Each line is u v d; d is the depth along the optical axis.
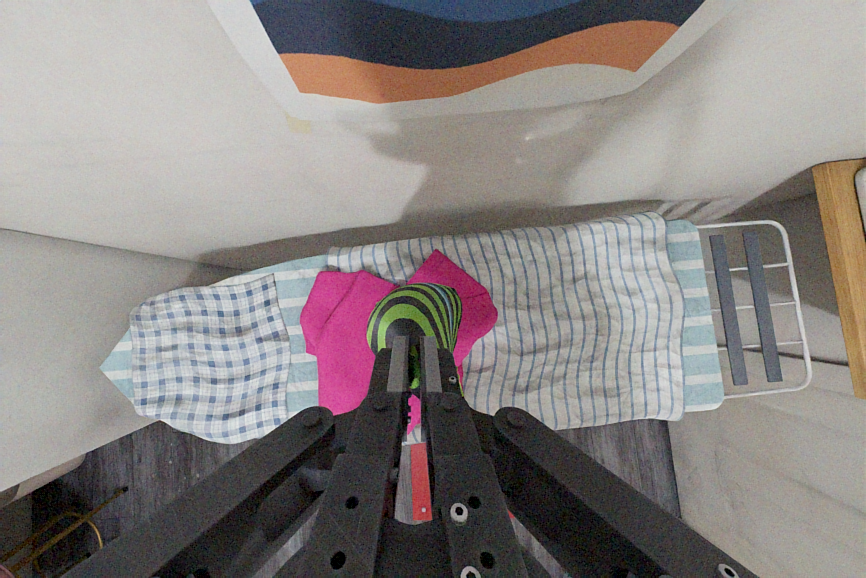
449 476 0.061
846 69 0.257
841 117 0.342
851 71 0.260
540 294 0.514
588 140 0.340
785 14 0.195
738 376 0.509
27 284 0.459
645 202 0.637
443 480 0.060
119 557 0.052
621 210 0.688
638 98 0.270
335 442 0.080
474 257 0.519
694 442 1.180
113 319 0.580
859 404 0.712
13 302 0.441
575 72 0.221
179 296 0.523
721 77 0.252
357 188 0.415
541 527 0.074
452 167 0.376
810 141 0.401
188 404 0.511
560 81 0.229
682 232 0.518
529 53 0.201
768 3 0.185
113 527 1.336
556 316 0.512
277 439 0.075
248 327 0.520
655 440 1.318
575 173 0.435
